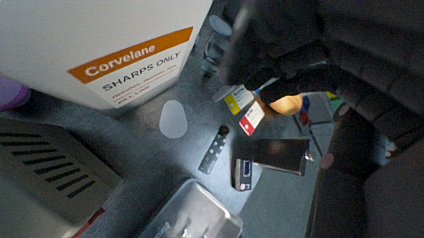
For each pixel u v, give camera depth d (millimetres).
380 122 53
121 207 166
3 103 117
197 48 262
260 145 323
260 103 355
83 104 92
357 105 63
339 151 70
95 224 150
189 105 238
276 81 104
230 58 54
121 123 178
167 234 192
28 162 72
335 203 55
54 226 65
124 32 64
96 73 74
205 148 246
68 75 62
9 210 56
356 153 63
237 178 261
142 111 194
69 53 53
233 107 295
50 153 94
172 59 130
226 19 321
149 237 178
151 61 106
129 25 62
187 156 225
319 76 78
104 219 155
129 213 170
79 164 114
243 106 313
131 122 185
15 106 113
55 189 75
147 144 193
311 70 83
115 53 71
